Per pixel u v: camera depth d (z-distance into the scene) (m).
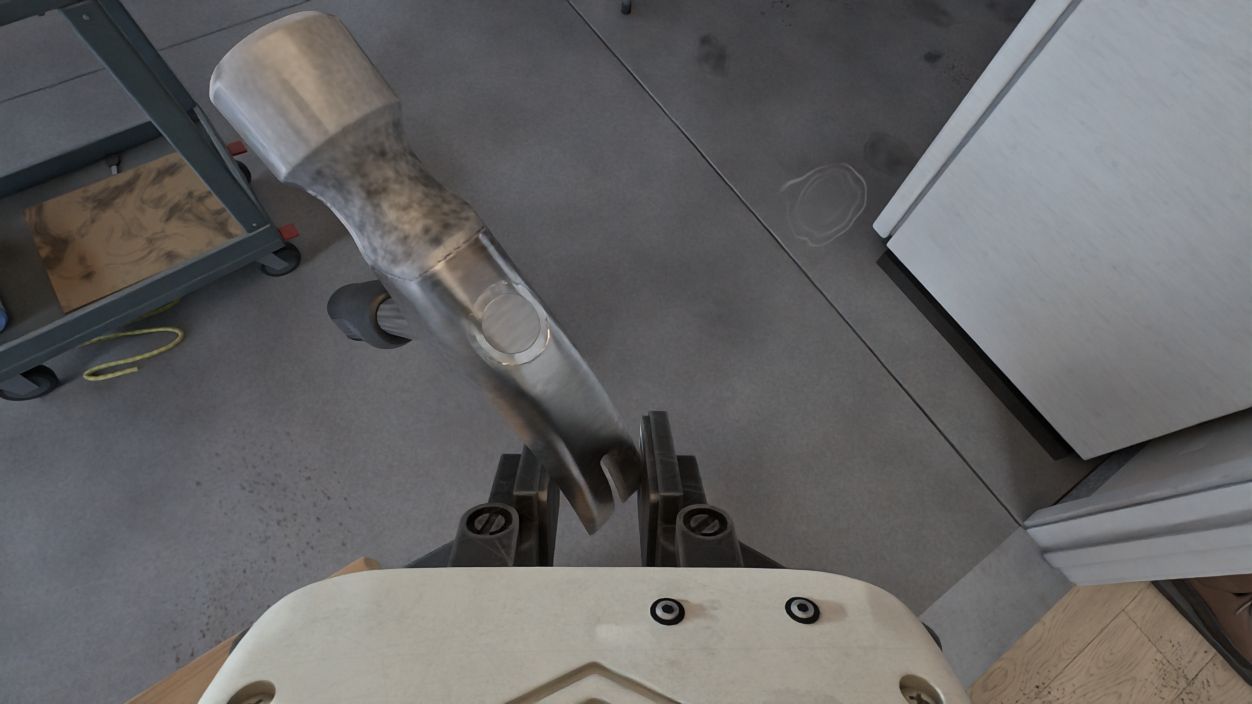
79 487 1.316
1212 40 0.884
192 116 1.465
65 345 1.254
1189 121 0.952
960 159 1.315
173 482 1.335
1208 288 1.045
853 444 1.498
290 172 0.107
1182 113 0.955
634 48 1.956
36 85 1.712
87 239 1.335
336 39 0.104
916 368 1.593
